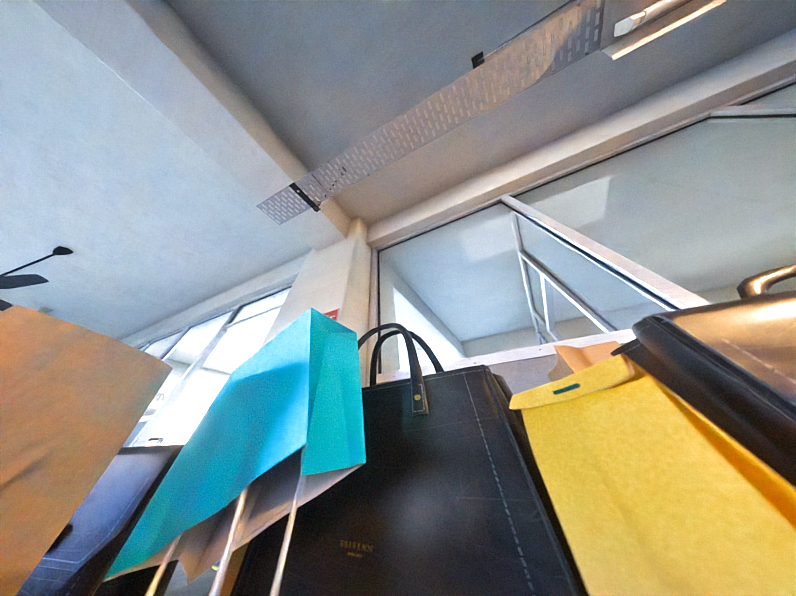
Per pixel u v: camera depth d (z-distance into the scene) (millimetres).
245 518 189
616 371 113
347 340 364
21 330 180
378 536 164
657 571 85
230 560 236
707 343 127
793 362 108
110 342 232
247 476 156
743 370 113
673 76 1292
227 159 1239
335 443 180
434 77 1274
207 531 200
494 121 1448
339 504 194
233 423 229
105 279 2599
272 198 877
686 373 136
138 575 196
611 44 556
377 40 1157
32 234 2076
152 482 231
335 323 394
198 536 190
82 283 2647
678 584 80
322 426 197
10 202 1821
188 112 1070
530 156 1516
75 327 210
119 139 1485
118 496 230
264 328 3639
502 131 1494
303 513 208
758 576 67
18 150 1524
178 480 209
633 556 93
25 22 1086
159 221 1993
